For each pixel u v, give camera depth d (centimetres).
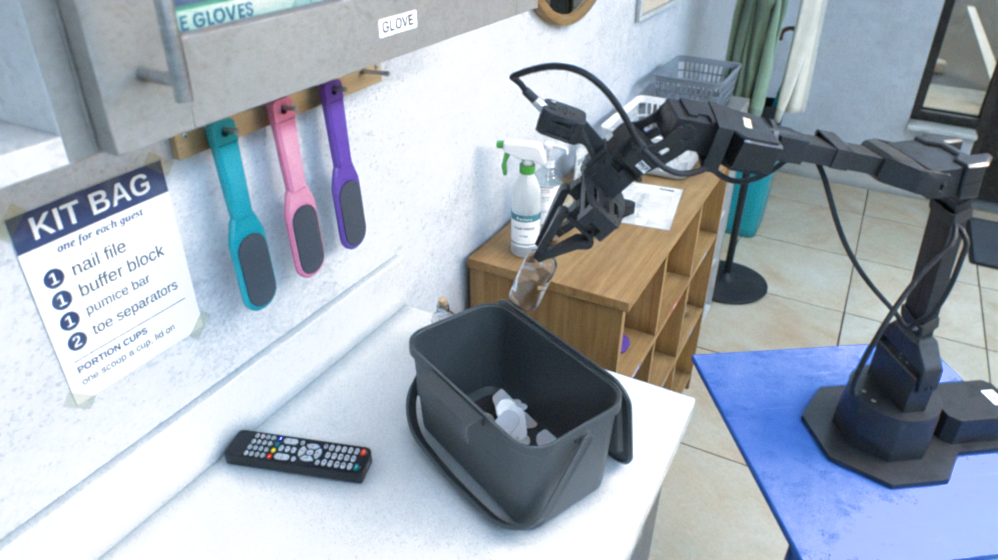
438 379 84.3
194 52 45.8
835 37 374.1
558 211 74.8
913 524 87.4
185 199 79.1
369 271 115.4
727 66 228.1
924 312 88.0
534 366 95.8
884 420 93.5
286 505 86.0
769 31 238.1
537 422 98.5
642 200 166.8
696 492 204.8
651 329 166.0
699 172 70.6
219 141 76.4
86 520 75.7
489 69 134.0
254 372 94.2
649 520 113.3
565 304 136.1
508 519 84.9
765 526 194.4
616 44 193.8
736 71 217.4
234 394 91.8
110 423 77.5
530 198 167.4
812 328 278.6
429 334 93.7
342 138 94.0
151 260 76.9
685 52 264.0
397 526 83.7
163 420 84.3
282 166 86.2
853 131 391.4
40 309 66.8
